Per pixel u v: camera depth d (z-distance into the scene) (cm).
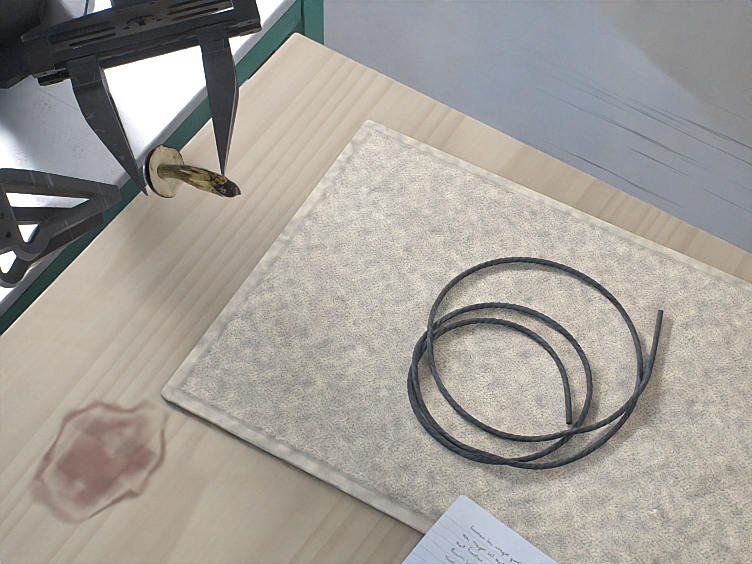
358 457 102.2
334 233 114.0
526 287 111.4
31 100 129.4
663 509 100.5
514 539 98.7
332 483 101.0
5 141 126.5
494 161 119.4
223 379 105.7
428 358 106.7
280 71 124.8
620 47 192.2
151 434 103.3
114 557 97.6
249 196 116.5
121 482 101.0
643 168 206.7
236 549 98.2
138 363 106.8
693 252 114.4
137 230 114.1
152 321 109.1
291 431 103.3
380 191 116.7
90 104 88.9
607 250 113.7
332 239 113.6
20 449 102.3
